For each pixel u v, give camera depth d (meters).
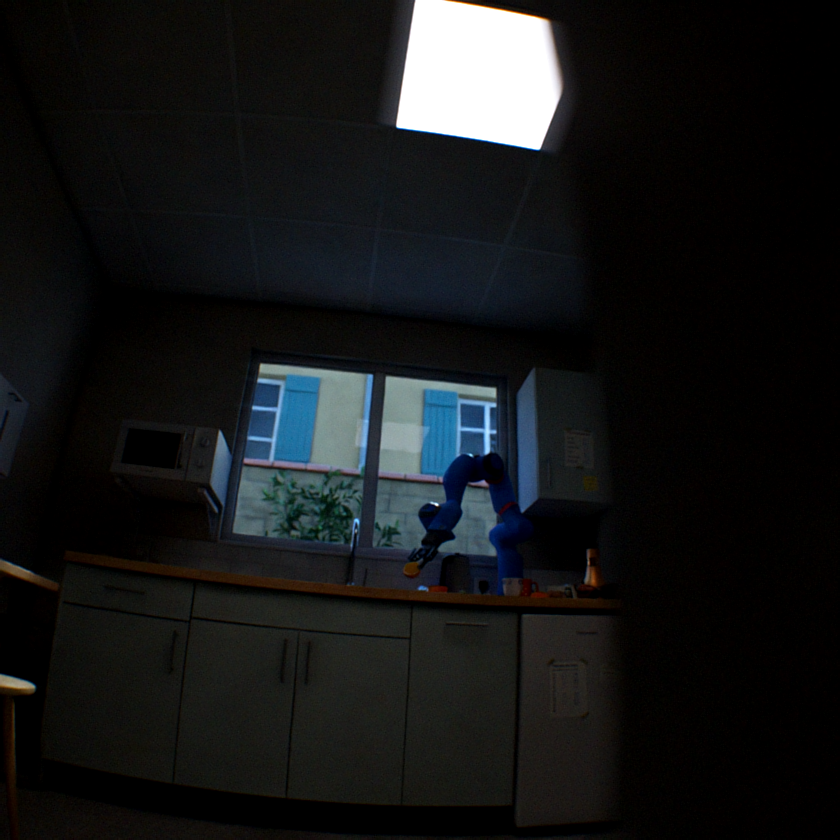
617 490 0.256
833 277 0.132
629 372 0.256
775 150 0.155
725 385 0.181
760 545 0.155
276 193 2.517
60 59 1.805
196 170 2.382
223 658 1.999
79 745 1.787
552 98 1.973
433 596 2.171
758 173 0.165
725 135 0.183
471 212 2.583
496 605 2.196
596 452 2.818
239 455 2.959
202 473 2.488
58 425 2.732
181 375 3.051
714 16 0.184
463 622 2.131
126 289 3.192
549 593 2.320
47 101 1.978
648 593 0.216
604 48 0.299
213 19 1.720
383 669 2.061
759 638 0.148
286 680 2.000
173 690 1.926
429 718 2.010
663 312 0.228
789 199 0.150
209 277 3.091
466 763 1.958
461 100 2.016
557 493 2.708
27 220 2.172
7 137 1.885
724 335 0.184
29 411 2.424
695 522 0.191
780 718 0.132
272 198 2.546
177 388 3.019
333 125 2.166
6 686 1.109
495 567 2.856
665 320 0.226
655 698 0.197
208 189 2.490
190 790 1.848
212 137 2.216
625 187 0.270
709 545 0.181
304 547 2.822
